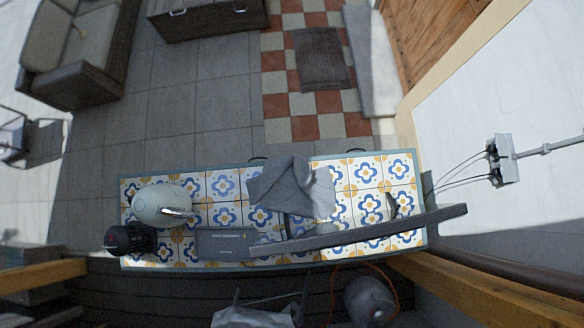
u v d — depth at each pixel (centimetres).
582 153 45.5
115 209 172.0
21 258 120.1
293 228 81.1
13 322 94.7
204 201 92.9
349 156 96.3
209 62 192.3
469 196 102.3
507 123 75.1
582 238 45.1
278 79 189.3
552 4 45.3
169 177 94.3
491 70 78.9
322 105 185.8
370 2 194.5
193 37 190.9
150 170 177.4
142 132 182.5
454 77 104.1
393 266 150.6
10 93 192.2
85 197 173.3
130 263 88.3
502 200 80.6
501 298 56.2
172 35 182.6
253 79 189.4
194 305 161.0
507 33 66.3
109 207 172.2
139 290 161.8
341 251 90.0
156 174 94.9
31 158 178.8
